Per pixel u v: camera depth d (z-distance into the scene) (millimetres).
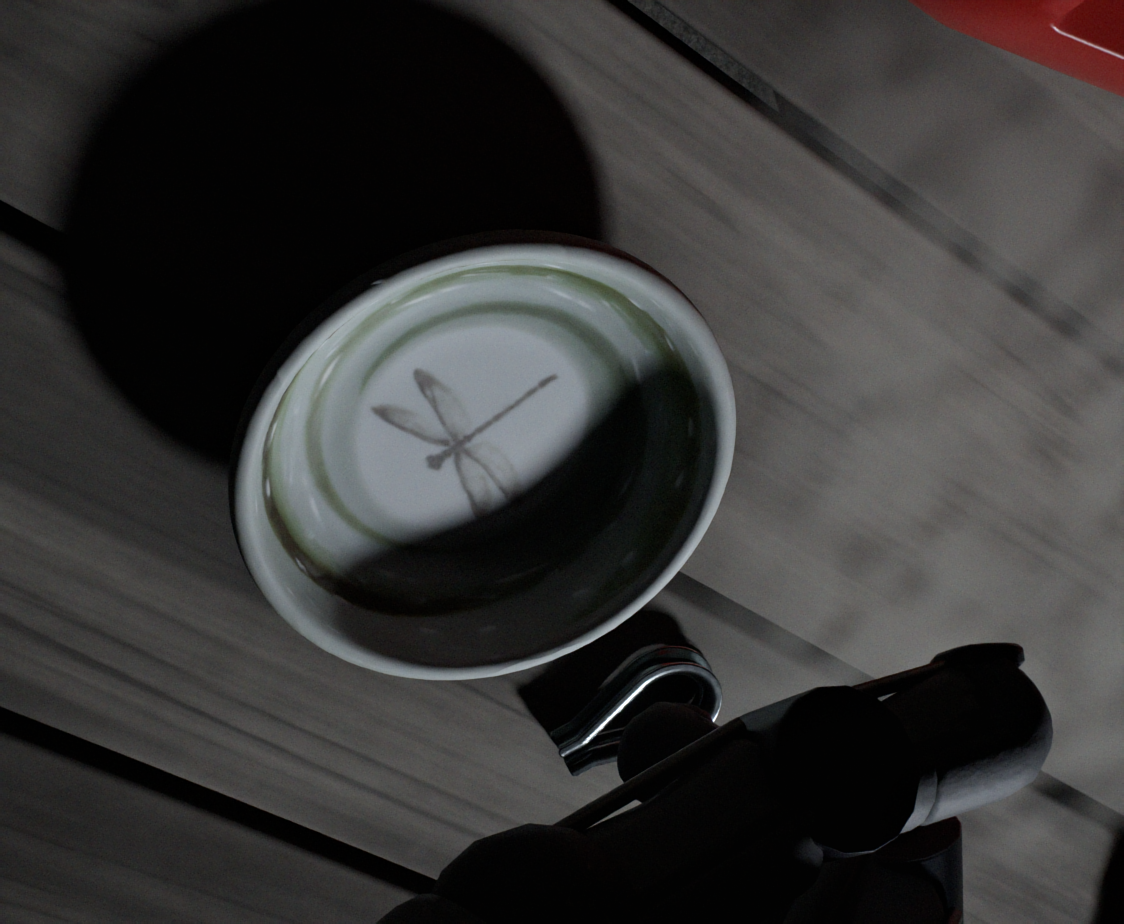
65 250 369
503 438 398
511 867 192
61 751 420
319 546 395
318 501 392
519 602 413
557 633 411
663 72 377
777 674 463
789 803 203
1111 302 434
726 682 460
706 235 397
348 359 378
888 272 414
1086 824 517
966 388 435
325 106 362
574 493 409
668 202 391
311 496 390
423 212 378
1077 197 417
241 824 442
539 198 383
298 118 362
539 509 409
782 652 460
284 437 379
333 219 374
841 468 436
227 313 378
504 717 447
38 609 400
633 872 197
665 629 447
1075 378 441
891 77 391
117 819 431
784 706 208
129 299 372
